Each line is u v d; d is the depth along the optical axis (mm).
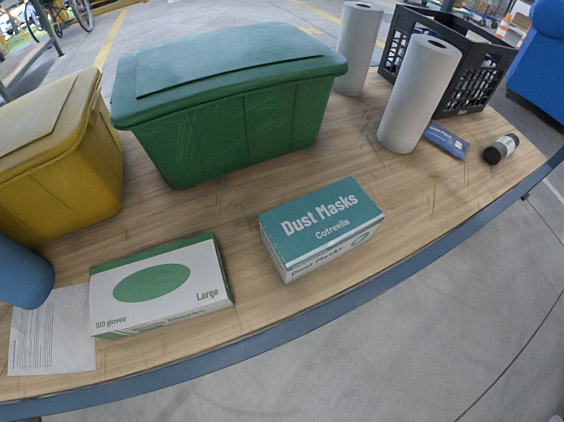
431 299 562
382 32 1777
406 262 430
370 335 517
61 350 308
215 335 353
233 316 372
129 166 554
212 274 353
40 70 1506
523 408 374
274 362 483
